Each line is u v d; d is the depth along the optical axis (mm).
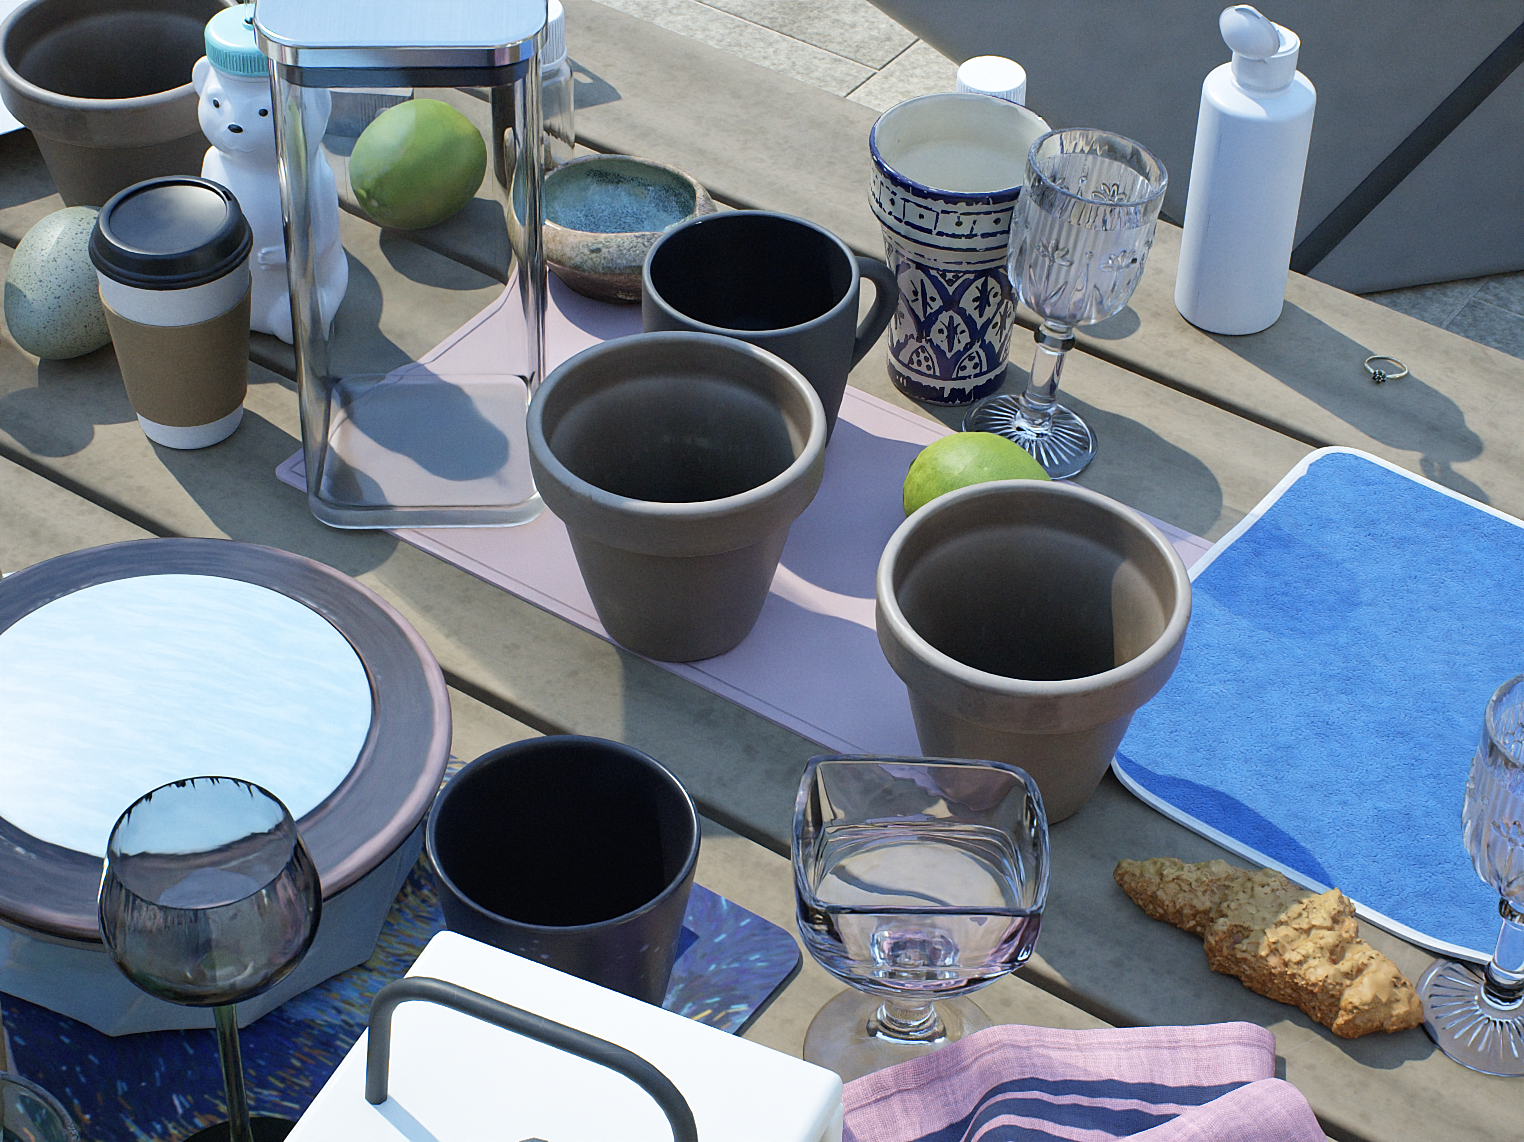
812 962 1116
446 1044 807
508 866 1071
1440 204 2647
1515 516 1317
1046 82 2454
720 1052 808
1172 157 2536
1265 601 1268
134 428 1338
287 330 1370
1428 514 1312
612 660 1234
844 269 1299
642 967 1018
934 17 2387
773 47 2993
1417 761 1199
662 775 1042
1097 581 1168
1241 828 1169
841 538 1291
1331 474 1331
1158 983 1112
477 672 1227
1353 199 2612
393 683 1110
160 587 1131
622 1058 738
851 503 1308
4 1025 1081
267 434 1337
